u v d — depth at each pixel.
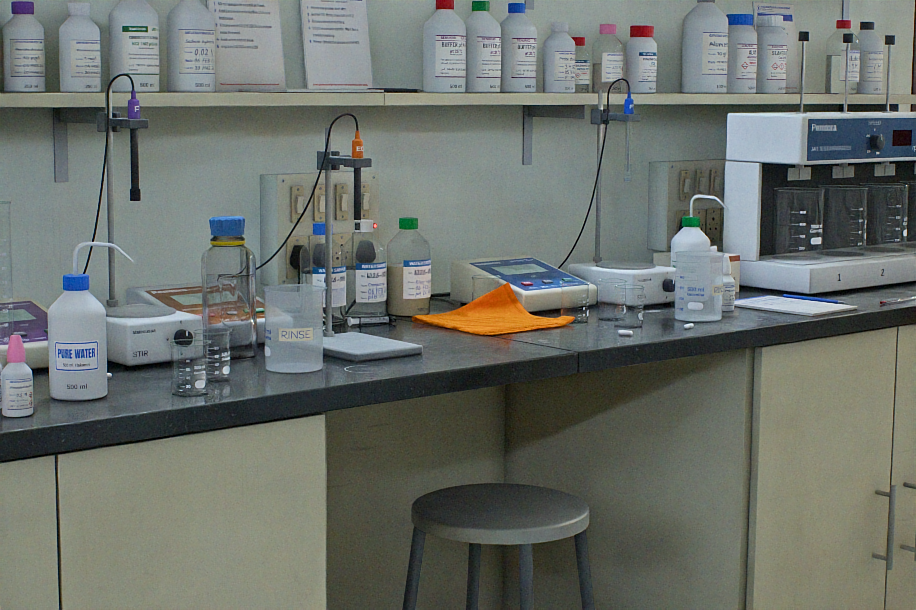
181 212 2.914
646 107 3.657
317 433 2.311
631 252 3.676
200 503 2.197
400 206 3.234
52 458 2.047
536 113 3.400
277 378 2.353
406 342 2.597
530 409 3.387
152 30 2.679
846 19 4.082
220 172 2.957
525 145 3.425
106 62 2.787
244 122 2.979
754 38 3.650
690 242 3.194
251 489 2.248
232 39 2.921
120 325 2.412
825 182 3.632
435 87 3.089
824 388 3.066
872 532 3.219
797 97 3.682
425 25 3.094
